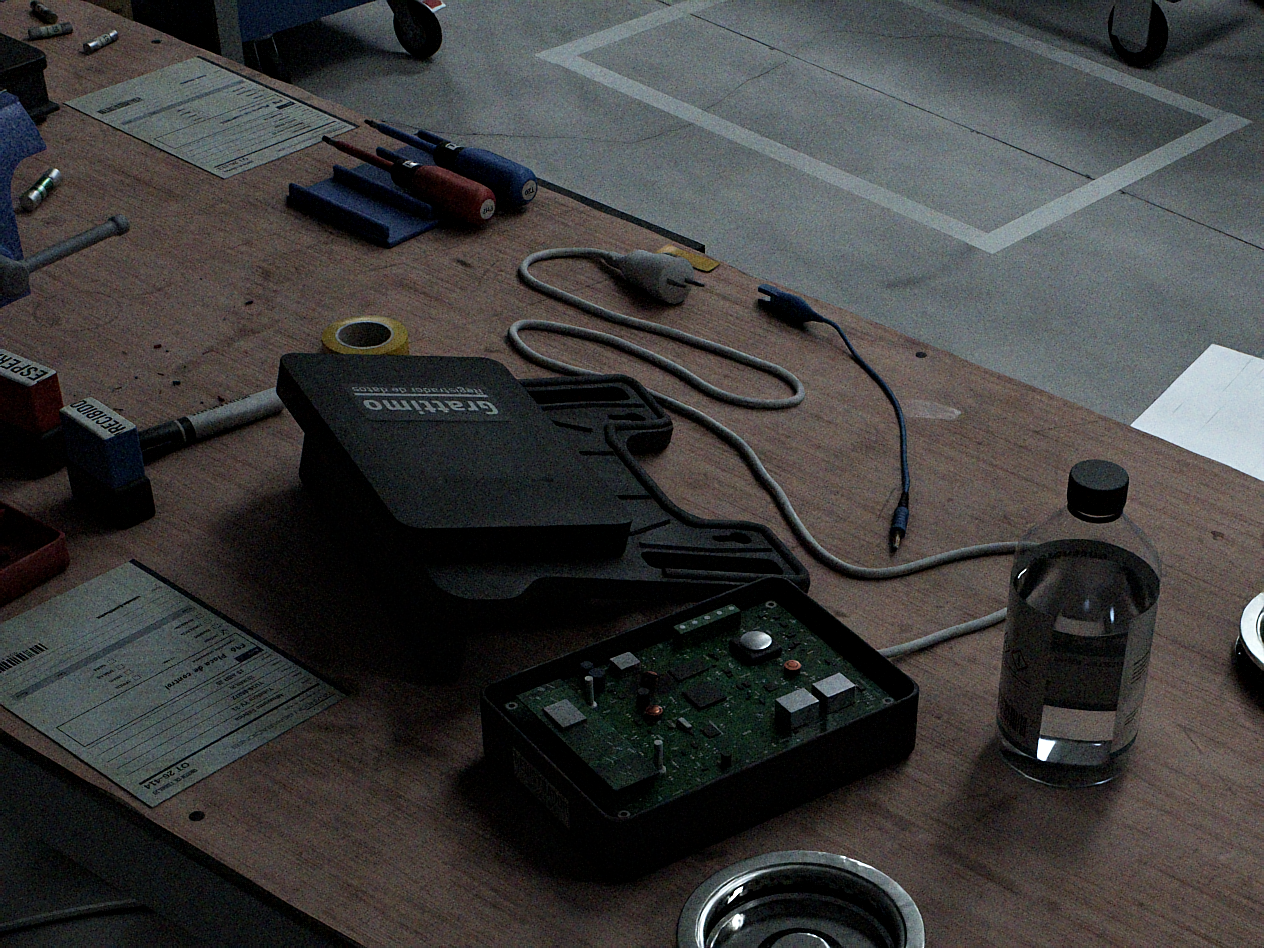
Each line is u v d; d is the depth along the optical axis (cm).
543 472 148.2
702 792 130.3
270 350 172.9
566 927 128.0
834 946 127.5
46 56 209.4
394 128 197.5
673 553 150.0
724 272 187.1
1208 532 162.8
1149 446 171.1
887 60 427.0
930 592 154.9
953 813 137.7
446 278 183.1
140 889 137.9
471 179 192.4
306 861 130.6
